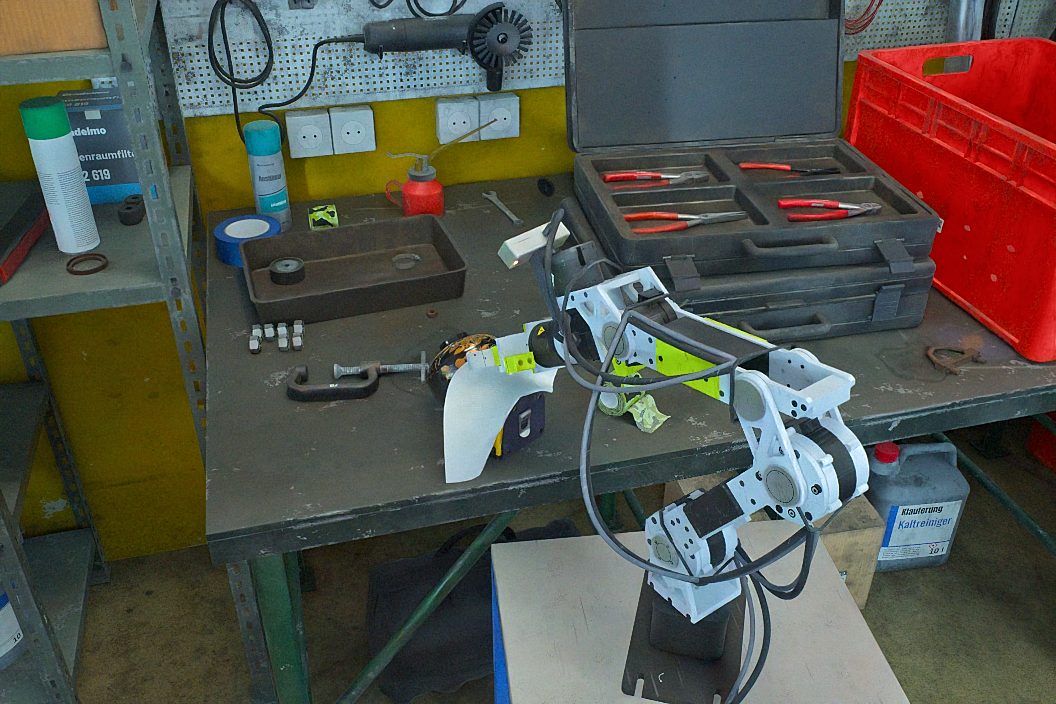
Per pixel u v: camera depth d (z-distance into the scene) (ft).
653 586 3.661
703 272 4.738
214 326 5.154
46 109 4.737
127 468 7.382
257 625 6.238
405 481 4.080
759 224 4.906
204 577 7.635
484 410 4.074
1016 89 6.227
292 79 6.156
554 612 3.898
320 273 5.636
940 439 8.013
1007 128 4.711
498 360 3.801
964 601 7.414
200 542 7.929
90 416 7.071
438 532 8.063
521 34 6.395
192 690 6.731
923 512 7.353
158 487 7.545
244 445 4.289
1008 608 7.354
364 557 7.819
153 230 4.717
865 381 4.707
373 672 4.665
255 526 3.853
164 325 6.854
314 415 4.477
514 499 4.144
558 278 3.583
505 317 5.229
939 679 6.802
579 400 4.576
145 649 7.034
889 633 7.150
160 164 4.562
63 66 4.244
